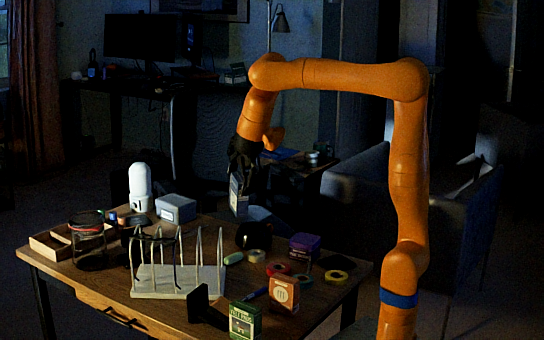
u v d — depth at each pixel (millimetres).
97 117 5292
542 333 2605
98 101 5264
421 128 1271
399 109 1288
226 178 2848
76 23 4846
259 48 4404
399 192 1276
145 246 1849
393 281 1321
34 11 4248
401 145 1269
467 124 6739
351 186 2608
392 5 5885
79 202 4176
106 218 2048
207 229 1990
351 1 4490
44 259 1721
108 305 1604
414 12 5407
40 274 1784
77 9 4818
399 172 1265
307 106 4306
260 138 1417
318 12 4065
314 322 1490
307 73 1280
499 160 4109
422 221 1321
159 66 4992
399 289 1318
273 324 1449
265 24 4323
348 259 1782
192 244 1877
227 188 2878
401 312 1334
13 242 3480
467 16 6801
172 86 4436
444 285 2446
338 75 1254
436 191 4562
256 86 1325
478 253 2663
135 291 1545
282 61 1343
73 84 4691
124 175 3927
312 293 1601
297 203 3088
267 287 1629
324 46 4156
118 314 1589
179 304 1526
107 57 5248
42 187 4440
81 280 1616
